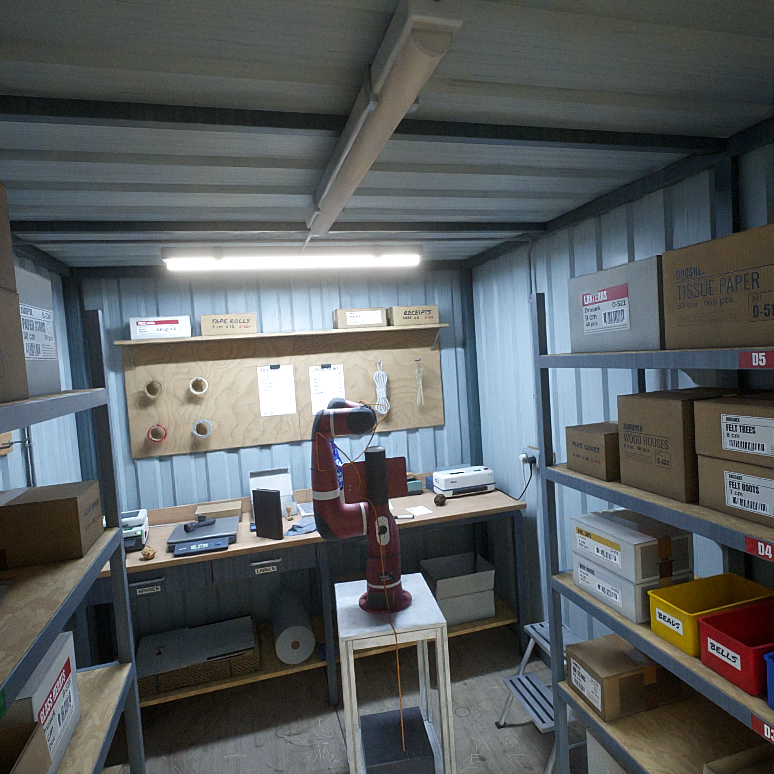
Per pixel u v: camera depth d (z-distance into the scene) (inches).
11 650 33.73
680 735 64.41
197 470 122.99
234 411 123.75
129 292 117.25
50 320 48.27
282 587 128.95
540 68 44.92
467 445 141.75
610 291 61.50
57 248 95.79
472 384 138.74
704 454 51.42
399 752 78.92
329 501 79.95
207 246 102.33
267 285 125.42
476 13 37.50
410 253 105.58
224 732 100.11
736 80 49.47
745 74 48.43
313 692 110.33
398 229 93.52
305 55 42.04
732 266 45.60
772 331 42.62
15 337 37.96
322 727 99.64
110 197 70.16
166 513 117.80
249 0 34.08
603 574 65.76
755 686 47.53
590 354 63.21
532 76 47.75
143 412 118.34
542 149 63.57
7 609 39.84
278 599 120.63
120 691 54.87
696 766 59.63
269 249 98.00
